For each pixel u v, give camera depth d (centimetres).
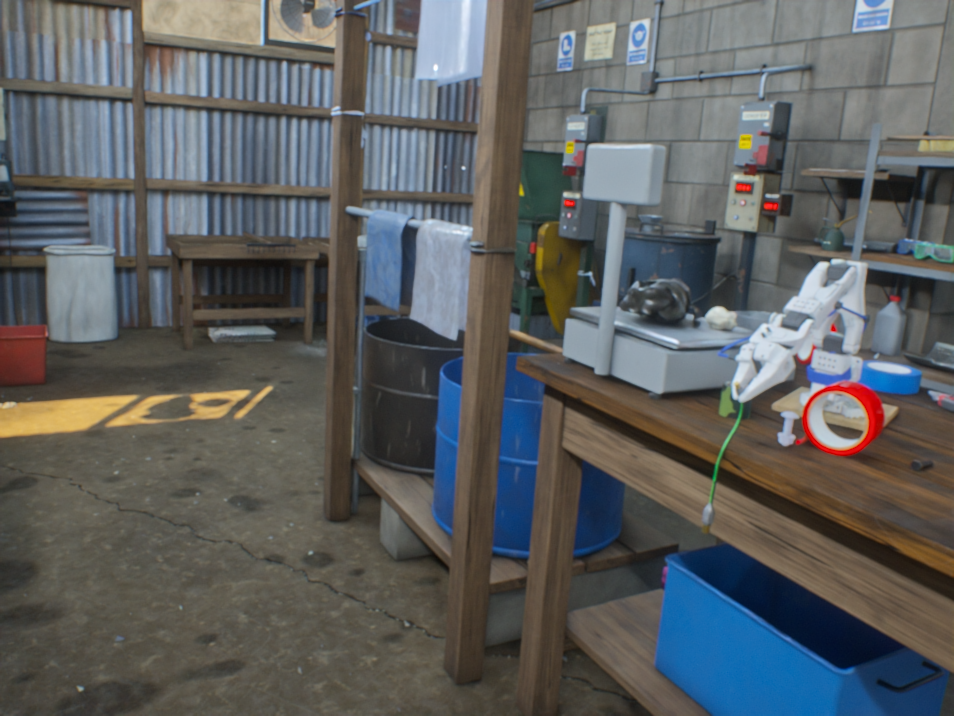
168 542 241.1
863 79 350.3
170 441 325.9
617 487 210.6
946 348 310.3
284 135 549.9
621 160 135.4
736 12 412.3
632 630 170.6
